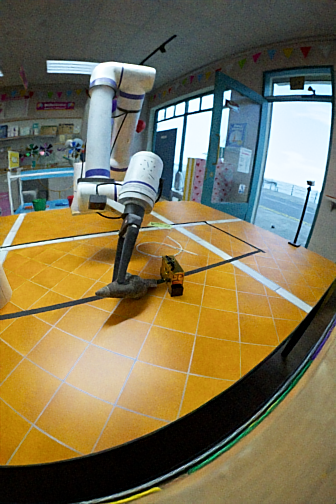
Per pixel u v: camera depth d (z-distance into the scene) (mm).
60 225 872
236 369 297
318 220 1594
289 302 486
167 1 900
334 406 62
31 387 206
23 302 378
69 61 1978
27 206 1588
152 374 282
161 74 2904
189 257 698
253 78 1769
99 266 580
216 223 1133
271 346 345
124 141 877
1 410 146
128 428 188
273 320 420
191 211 1340
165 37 1630
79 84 3147
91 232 825
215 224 1111
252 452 51
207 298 492
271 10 753
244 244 869
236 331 388
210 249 780
